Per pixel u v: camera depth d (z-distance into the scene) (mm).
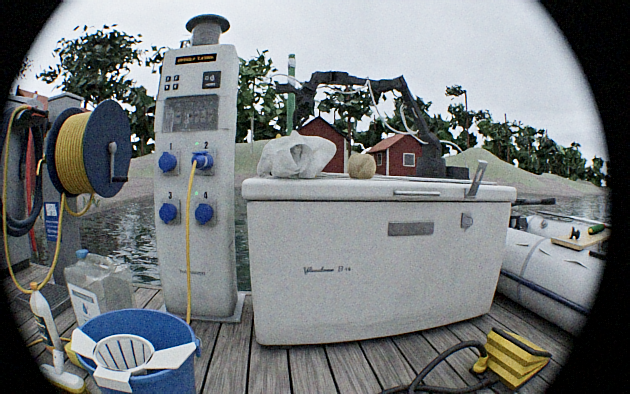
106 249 3239
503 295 1123
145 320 576
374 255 836
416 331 946
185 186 992
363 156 869
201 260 1023
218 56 954
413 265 855
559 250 748
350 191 793
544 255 807
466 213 848
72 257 1062
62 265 1004
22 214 1093
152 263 2937
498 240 885
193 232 1011
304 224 804
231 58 969
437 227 847
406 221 833
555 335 634
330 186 787
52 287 932
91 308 682
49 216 974
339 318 852
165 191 986
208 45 944
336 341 864
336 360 804
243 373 721
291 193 778
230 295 1061
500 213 872
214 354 805
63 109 934
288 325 839
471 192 816
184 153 980
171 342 574
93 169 930
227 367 742
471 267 884
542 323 757
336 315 850
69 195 1024
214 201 998
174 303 1029
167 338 577
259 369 748
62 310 816
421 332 935
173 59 935
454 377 627
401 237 838
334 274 831
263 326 832
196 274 1027
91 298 676
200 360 758
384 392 600
